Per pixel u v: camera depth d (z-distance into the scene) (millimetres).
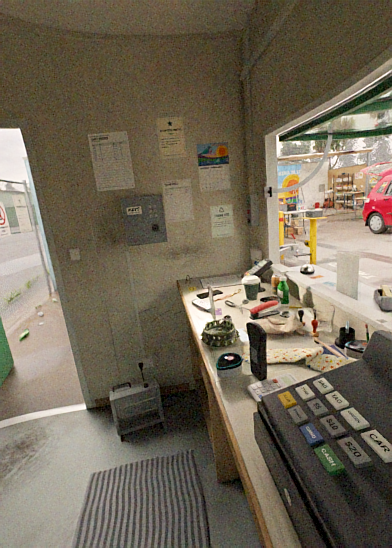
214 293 1632
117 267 1933
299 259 5789
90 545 1367
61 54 1612
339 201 15611
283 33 1274
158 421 1913
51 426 2012
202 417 1950
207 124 1803
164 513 1397
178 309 2070
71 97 1660
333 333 1087
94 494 1523
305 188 16303
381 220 7262
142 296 2007
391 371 572
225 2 1494
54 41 1600
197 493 1451
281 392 621
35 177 1730
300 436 510
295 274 1516
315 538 426
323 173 16250
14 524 1529
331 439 490
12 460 1819
